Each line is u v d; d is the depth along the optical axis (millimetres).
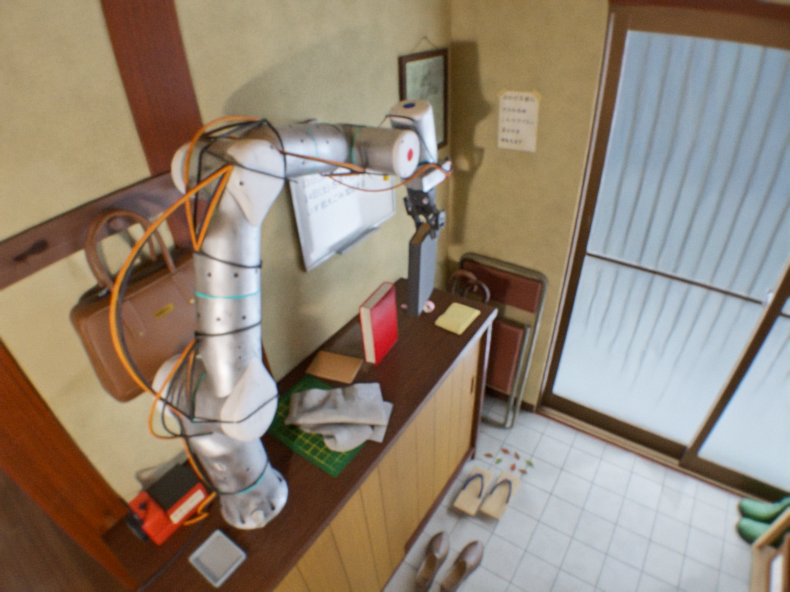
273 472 982
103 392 835
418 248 1117
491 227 1835
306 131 805
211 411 696
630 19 1217
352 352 1383
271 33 908
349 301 1488
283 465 1055
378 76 1254
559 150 1505
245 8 835
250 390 702
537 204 1662
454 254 2025
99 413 838
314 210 1193
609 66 1324
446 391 1466
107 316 710
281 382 1288
